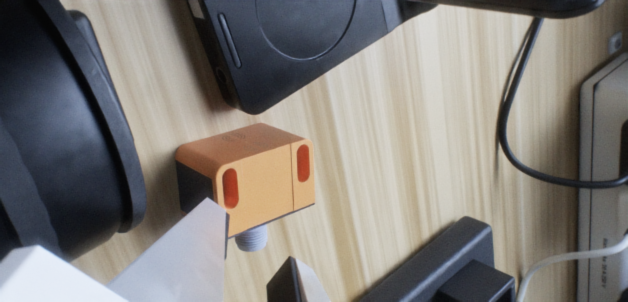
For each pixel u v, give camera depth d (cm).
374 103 27.2
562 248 43.4
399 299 28.7
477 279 30.2
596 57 39.5
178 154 21.1
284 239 25.7
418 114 29.3
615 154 38.5
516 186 37.0
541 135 37.4
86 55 11.1
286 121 24.2
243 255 24.5
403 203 30.3
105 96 11.3
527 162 37.2
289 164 21.3
